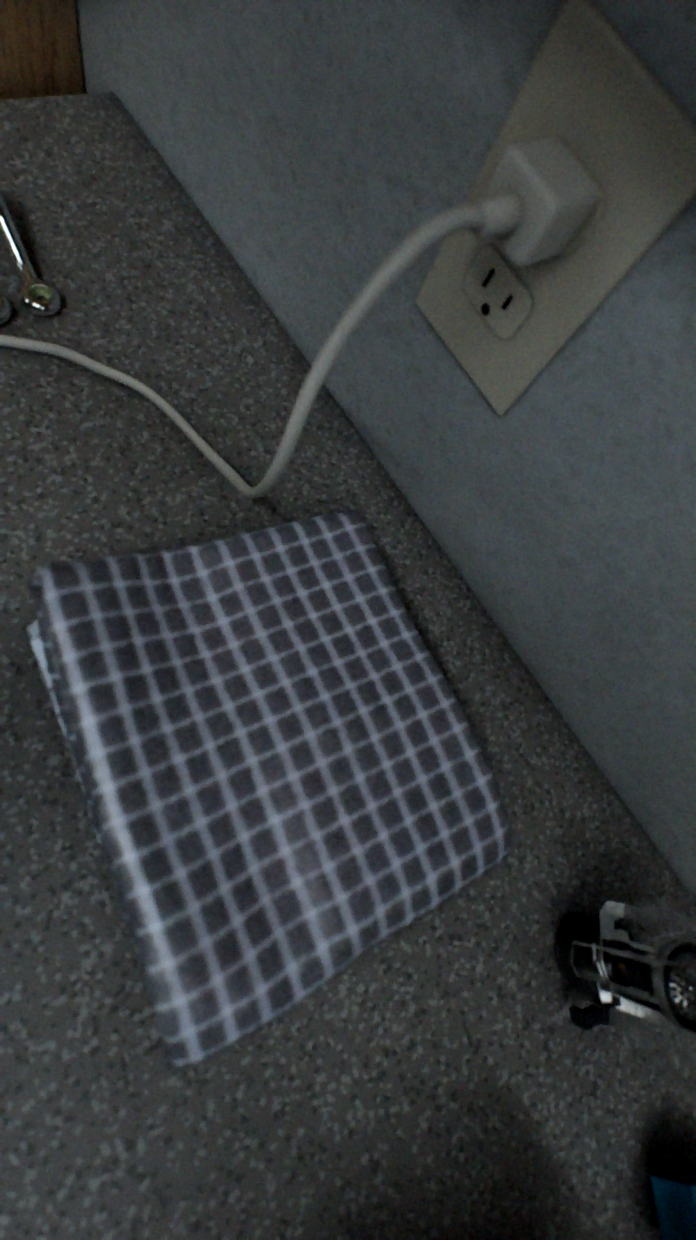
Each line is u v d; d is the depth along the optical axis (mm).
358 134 246
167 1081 213
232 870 183
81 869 227
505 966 269
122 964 221
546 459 252
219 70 293
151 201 352
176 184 363
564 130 180
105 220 336
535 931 279
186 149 347
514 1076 254
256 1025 176
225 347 334
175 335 325
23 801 228
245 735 199
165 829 177
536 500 268
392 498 337
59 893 222
